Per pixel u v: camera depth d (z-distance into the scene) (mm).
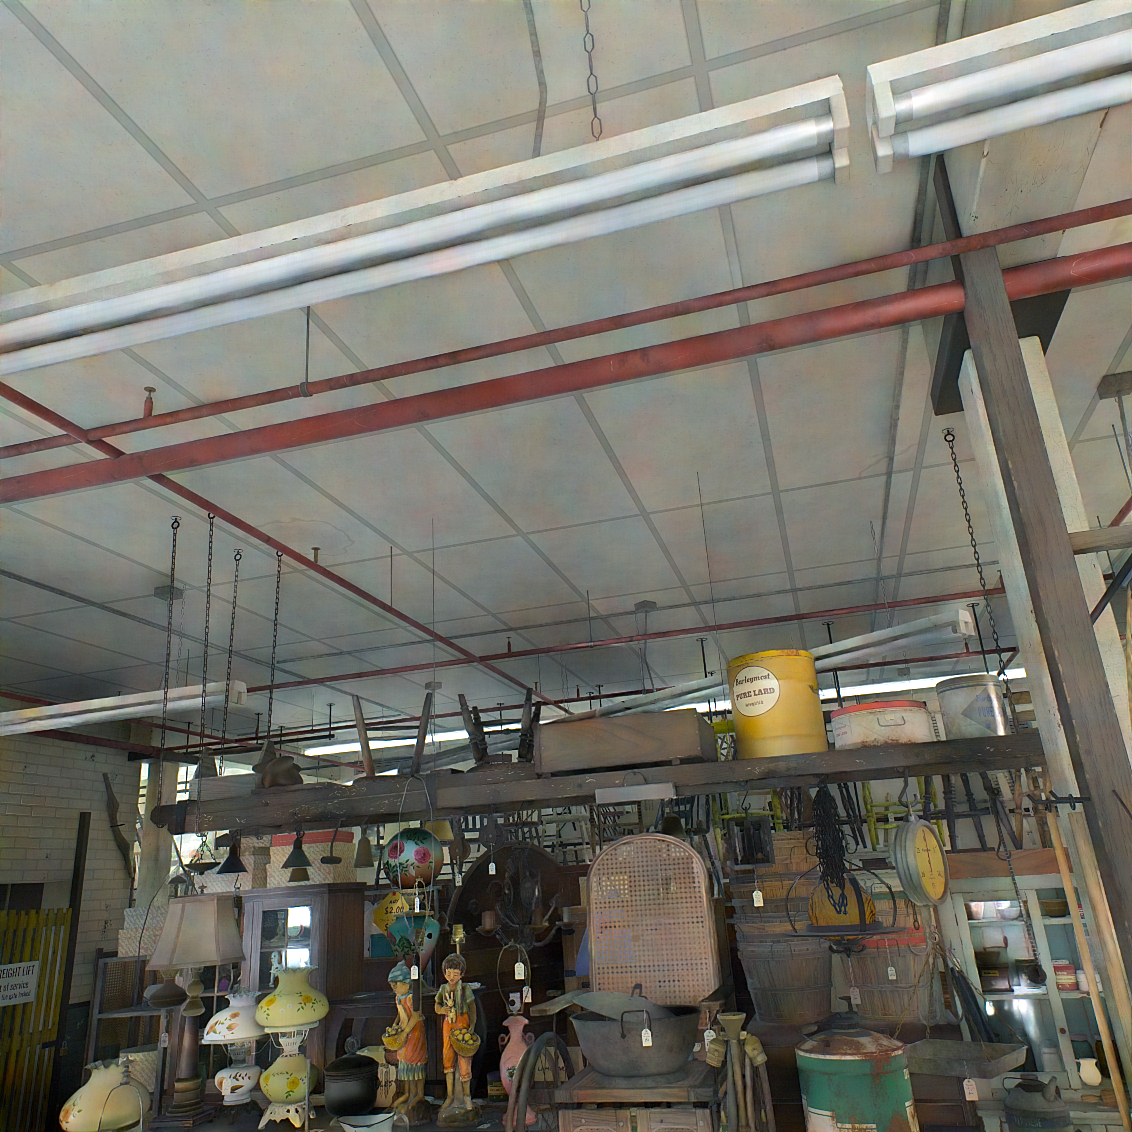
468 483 3943
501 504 4178
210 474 3712
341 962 5116
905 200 2458
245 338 2850
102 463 2802
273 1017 3272
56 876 7094
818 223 2518
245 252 1559
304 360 2983
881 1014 4275
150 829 7937
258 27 1866
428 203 1478
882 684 8150
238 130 2101
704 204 1440
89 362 2926
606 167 1427
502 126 2133
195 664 6489
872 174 2359
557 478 3952
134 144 2124
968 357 2473
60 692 6996
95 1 1800
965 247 2116
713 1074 2701
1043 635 1966
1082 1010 4396
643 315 2290
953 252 2126
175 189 2258
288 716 8448
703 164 1364
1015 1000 4476
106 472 2796
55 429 3306
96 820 7543
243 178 2236
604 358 2437
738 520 4552
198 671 6679
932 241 2589
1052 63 1251
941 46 1319
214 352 2912
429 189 1500
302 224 1550
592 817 7050
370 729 3616
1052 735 2182
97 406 3175
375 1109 3382
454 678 7435
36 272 2515
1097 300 2963
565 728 3312
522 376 2489
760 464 3951
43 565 4533
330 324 2808
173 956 3462
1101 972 2108
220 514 3240
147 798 8036
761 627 6531
